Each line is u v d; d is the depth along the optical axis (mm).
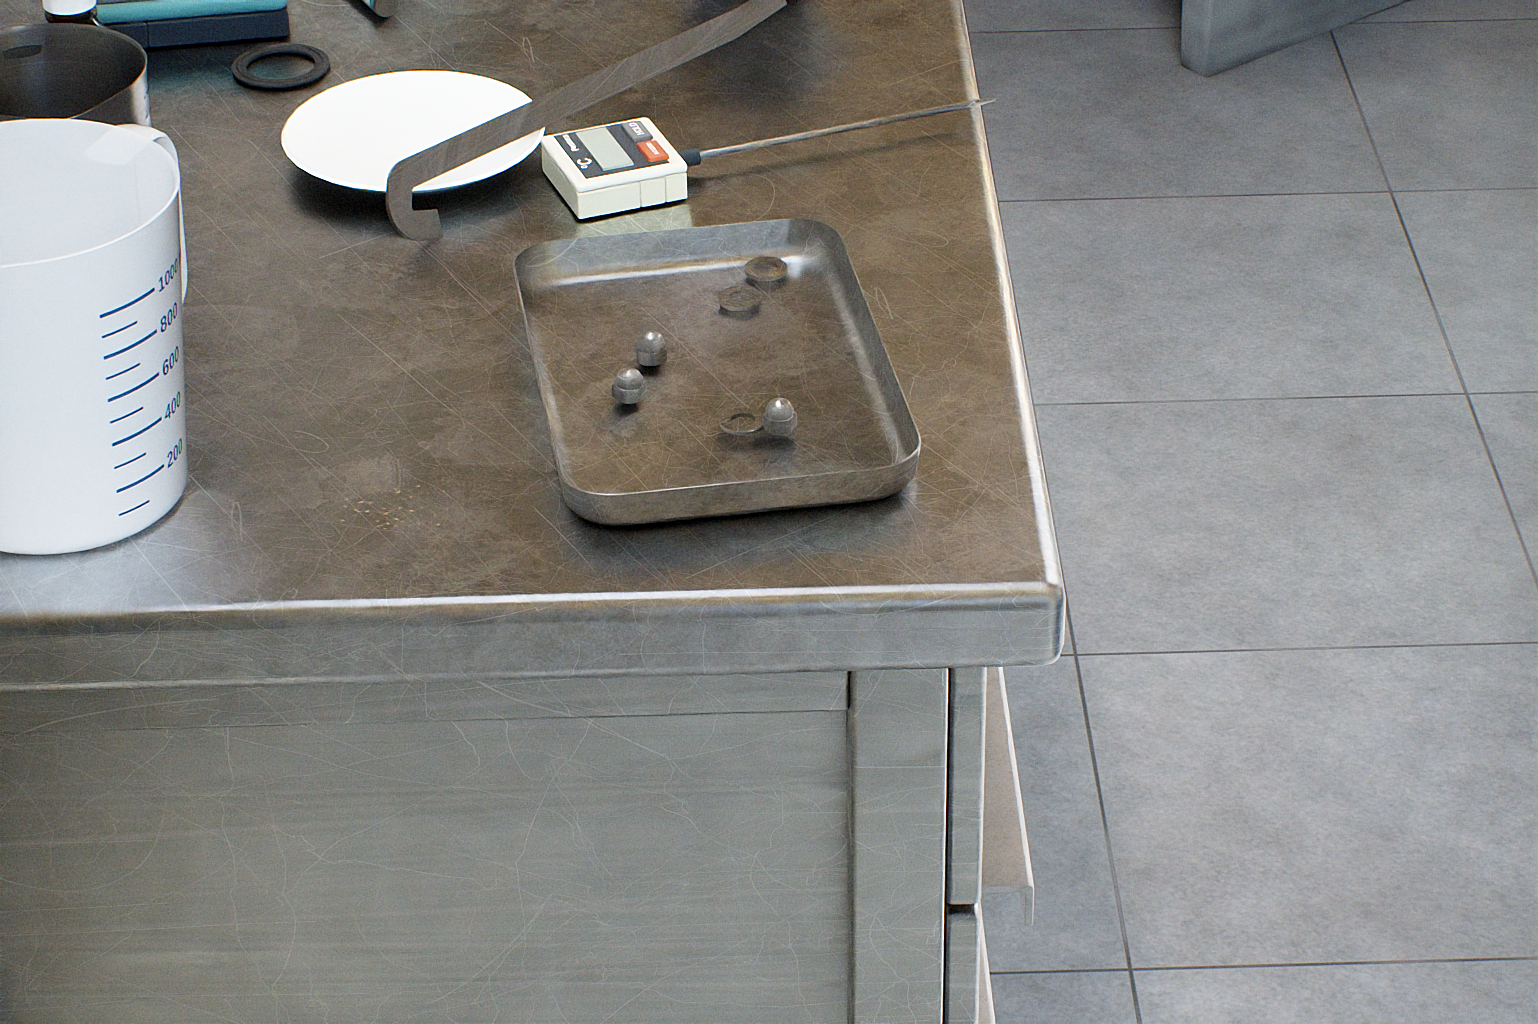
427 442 1511
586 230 1669
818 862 1566
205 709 1470
